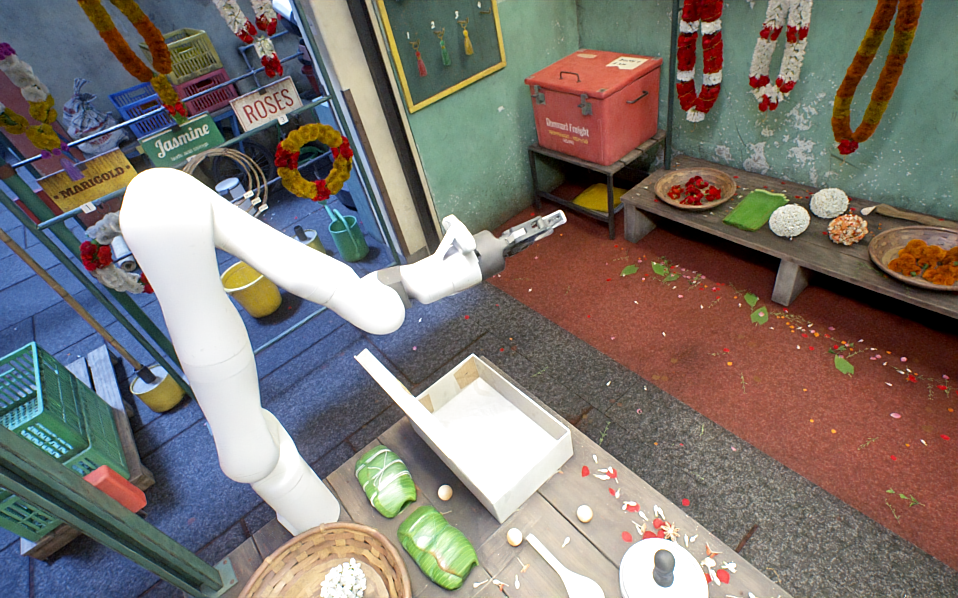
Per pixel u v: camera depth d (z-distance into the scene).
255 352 2.209
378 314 0.749
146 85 3.613
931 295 1.650
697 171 2.396
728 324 2.068
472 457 1.043
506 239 0.808
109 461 1.911
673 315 2.167
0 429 0.636
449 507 0.976
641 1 2.342
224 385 0.689
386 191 2.367
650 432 1.780
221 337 0.653
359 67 2.046
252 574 0.958
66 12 3.301
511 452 1.033
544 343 2.198
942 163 1.817
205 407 0.711
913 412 1.647
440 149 2.466
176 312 0.611
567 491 0.952
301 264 0.678
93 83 3.518
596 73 2.356
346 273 0.726
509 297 2.468
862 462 1.562
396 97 2.204
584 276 2.473
